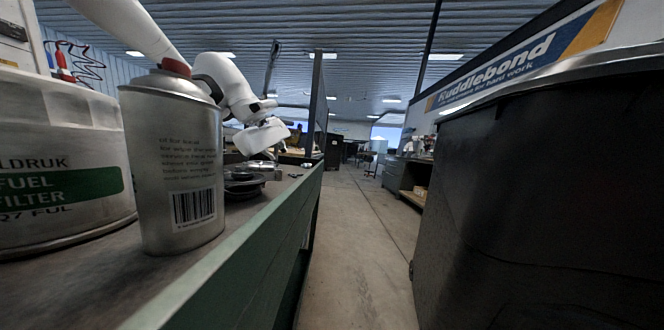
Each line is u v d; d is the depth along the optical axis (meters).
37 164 0.102
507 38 1.627
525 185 0.279
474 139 0.394
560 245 0.270
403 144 3.723
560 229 0.264
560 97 0.235
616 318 0.270
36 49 0.827
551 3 3.264
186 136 0.109
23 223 0.103
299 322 0.608
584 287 0.279
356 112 13.804
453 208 0.452
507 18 3.662
